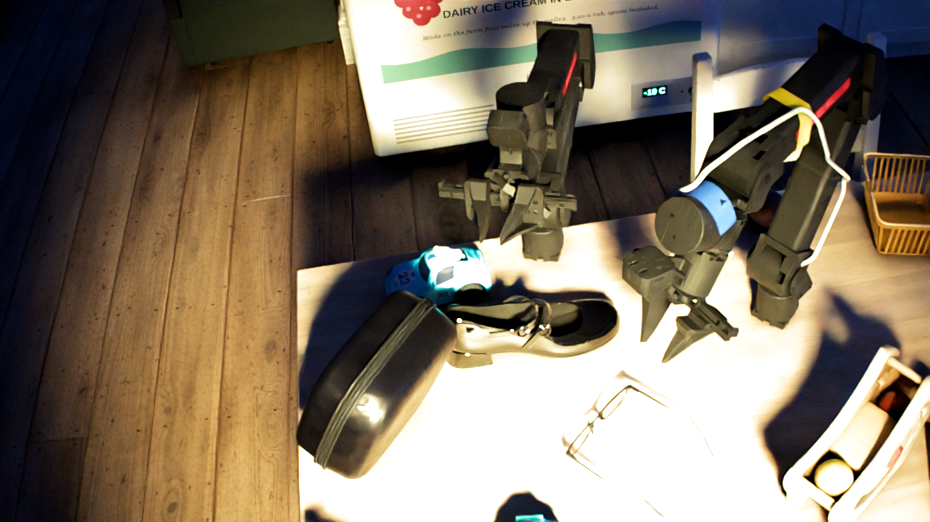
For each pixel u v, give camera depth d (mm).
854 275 1373
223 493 2134
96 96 3397
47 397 2392
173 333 2502
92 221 2879
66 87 3481
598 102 2754
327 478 1238
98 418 2325
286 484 2134
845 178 1177
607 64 2664
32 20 3961
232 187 2904
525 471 1212
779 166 1040
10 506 2156
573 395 1287
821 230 1446
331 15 3304
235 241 2730
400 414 1106
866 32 2884
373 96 2664
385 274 1488
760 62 3001
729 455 1189
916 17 2859
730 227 1029
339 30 3351
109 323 2557
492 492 1196
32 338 2551
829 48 1084
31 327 2582
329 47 3405
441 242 2624
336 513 1199
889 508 1098
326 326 1426
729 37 2867
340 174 2882
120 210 2899
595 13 2542
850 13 2829
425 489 1211
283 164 2952
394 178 2839
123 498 2147
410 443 1263
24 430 2321
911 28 2886
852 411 1070
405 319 1157
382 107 2694
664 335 1340
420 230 2668
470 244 1513
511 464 1222
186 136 3130
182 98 3297
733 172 1015
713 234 1007
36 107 3414
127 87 3408
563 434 1245
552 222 1376
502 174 1186
